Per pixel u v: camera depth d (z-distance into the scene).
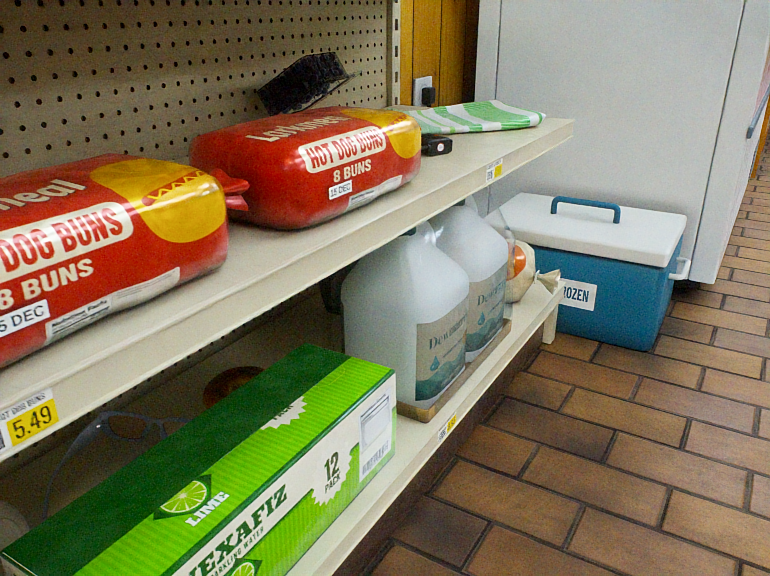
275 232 0.593
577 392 1.193
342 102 1.209
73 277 0.379
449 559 0.835
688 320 1.463
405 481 0.792
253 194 0.575
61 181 0.431
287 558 0.621
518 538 0.867
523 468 0.998
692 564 0.826
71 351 0.390
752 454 1.027
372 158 0.632
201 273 0.480
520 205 1.522
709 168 1.426
